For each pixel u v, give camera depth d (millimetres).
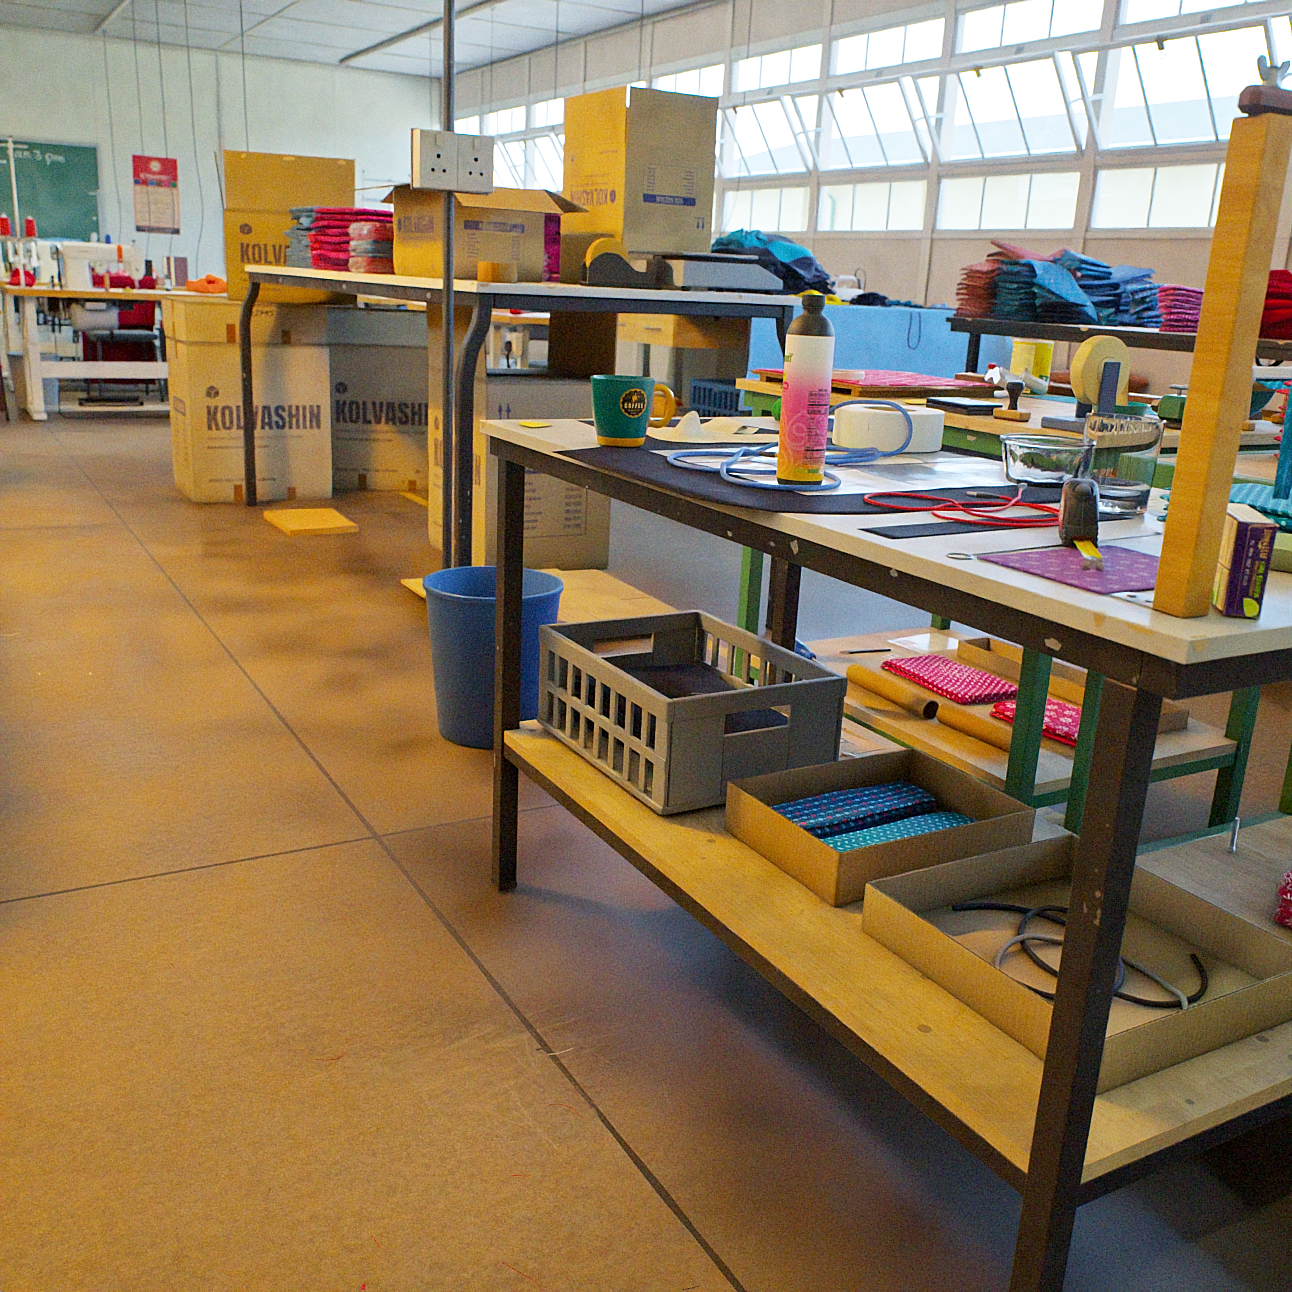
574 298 3139
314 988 1778
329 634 3469
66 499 5145
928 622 3912
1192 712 3177
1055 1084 1038
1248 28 5474
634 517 5376
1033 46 6852
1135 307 4191
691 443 1777
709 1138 1509
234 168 5003
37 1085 1543
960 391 2304
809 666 1860
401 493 5662
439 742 2722
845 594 4215
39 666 3083
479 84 13204
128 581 3918
